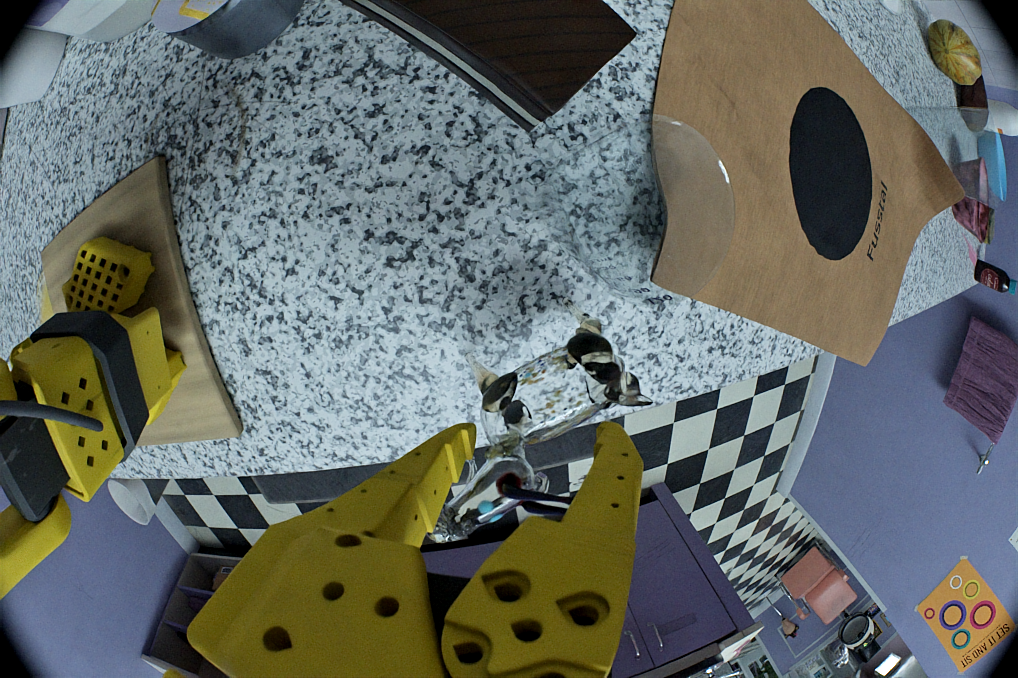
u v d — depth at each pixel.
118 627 0.524
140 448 0.166
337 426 0.183
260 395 0.169
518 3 0.086
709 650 0.796
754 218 0.172
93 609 0.440
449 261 0.160
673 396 0.210
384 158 0.137
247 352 0.159
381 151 0.136
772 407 1.529
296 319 0.157
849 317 0.218
